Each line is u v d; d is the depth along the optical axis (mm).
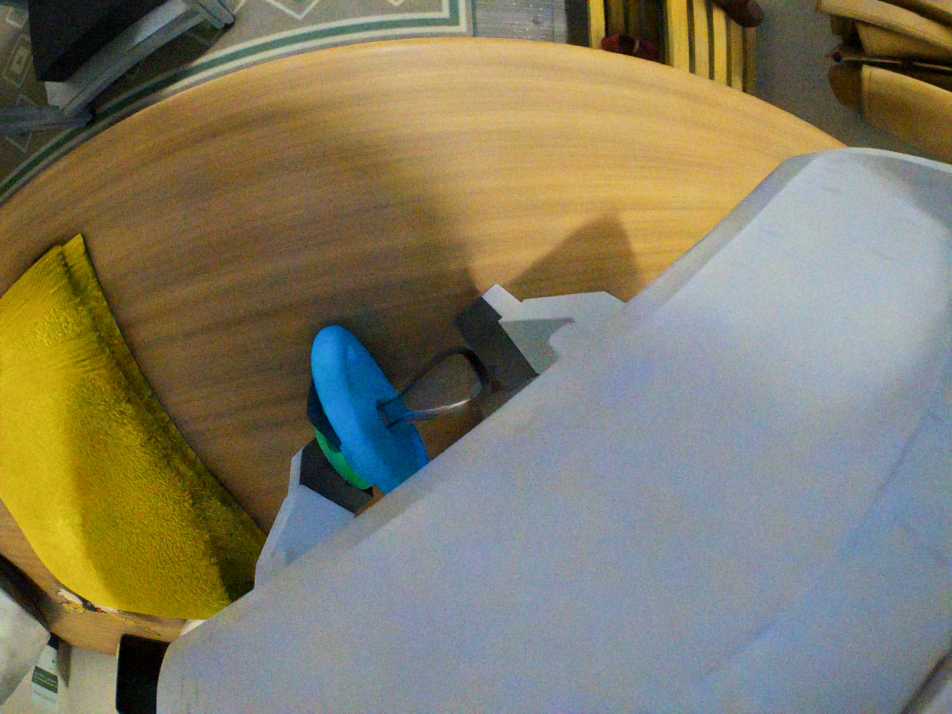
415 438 105
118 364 71
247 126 61
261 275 81
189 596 86
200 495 98
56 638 122
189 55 430
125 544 82
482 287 105
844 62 288
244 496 116
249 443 105
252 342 89
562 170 93
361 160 76
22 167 296
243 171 66
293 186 73
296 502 74
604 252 112
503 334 78
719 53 436
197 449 98
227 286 79
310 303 90
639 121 90
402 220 87
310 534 74
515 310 75
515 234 99
